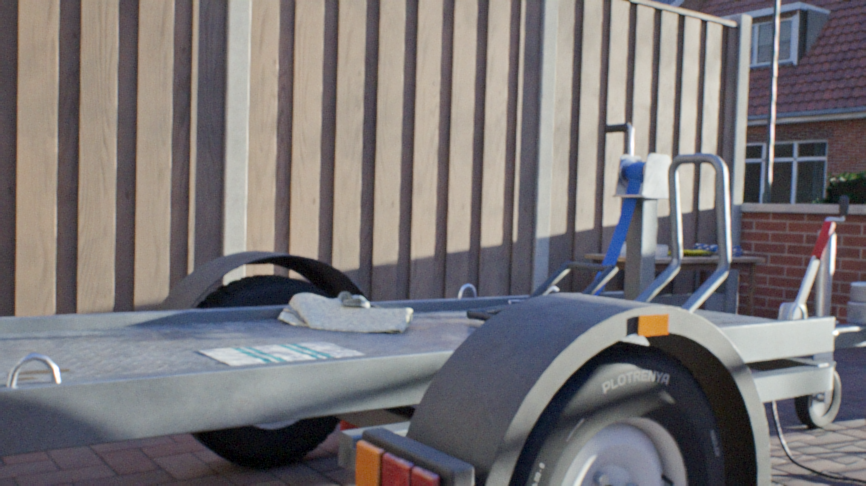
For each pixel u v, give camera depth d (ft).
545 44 13.862
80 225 9.958
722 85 16.754
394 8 12.260
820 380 6.191
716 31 16.464
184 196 10.708
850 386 11.186
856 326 8.720
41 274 9.744
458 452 3.441
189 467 6.874
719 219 7.014
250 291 6.691
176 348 4.740
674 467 4.147
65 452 7.170
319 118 11.666
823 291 8.738
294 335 5.352
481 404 3.490
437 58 12.739
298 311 5.915
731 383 4.347
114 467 6.813
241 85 10.922
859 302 8.844
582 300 3.960
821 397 8.771
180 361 4.359
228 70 10.815
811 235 15.905
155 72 10.359
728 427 4.499
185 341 4.987
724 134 16.780
